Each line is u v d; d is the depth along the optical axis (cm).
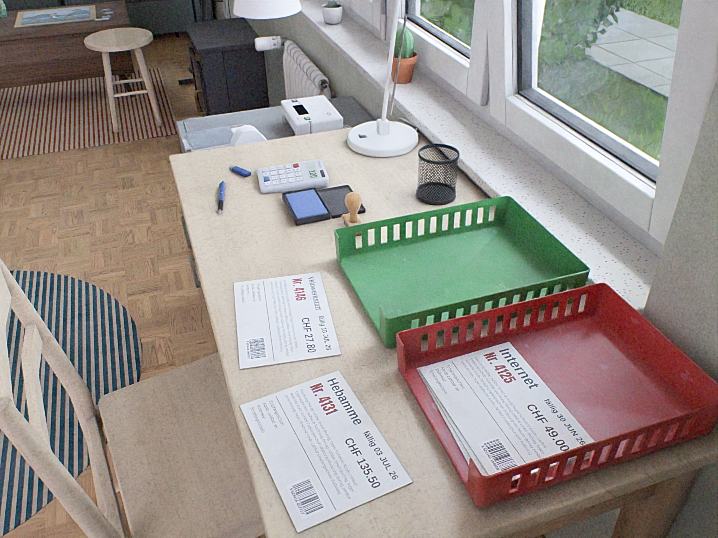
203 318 218.0
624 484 77.5
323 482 77.8
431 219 126.5
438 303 104.8
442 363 92.7
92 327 214.1
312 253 117.6
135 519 105.7
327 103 185.2
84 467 169.2
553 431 82.6
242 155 150.5
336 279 111.1
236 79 281.1
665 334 94.9
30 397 96.4
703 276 85.8
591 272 105.9
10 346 207.1
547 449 80.3
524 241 118.2
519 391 88.2
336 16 222.4
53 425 180.5
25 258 248.2
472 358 93.5
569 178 127.8
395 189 136.5
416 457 80.9
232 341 98.7
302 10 240.5
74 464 169.7
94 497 162.3
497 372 91.2
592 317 101.5
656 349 90.5
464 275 110.9
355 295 107.4
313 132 176.6
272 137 182.2
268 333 99.7
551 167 132.9
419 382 90.7
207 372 132.7
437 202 130.3
